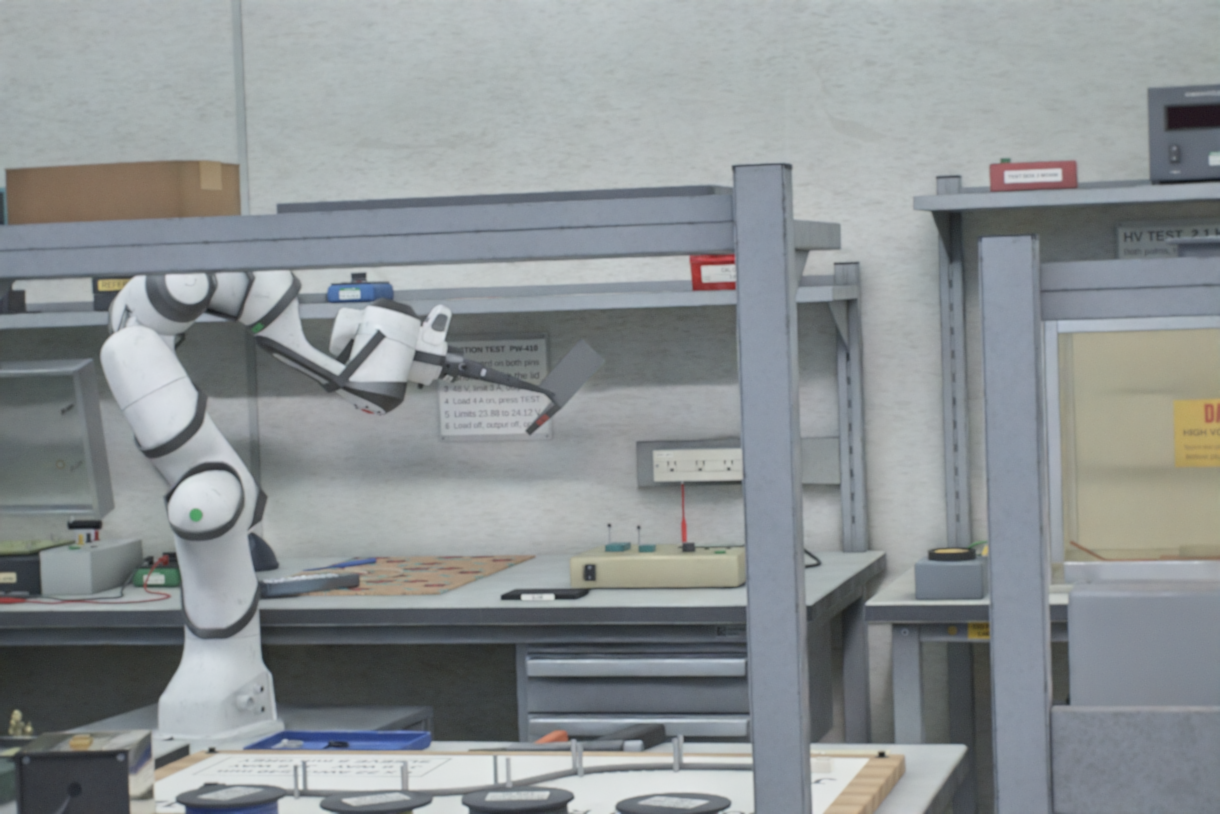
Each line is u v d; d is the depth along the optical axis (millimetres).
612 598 4231
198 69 5097
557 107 4939
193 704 4081
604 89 4917
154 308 4161
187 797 2330
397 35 5003
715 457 4798
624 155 4914
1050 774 1992
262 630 4345
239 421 5113
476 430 4999
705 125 4877
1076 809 1994
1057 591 4095
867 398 4833
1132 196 4363
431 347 4514
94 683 5208
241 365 5106
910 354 4811
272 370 5092
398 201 2207
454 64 4980
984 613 4020
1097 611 2077
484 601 4251
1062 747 1994
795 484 2067
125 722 4294
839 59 4815
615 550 4424
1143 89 4695
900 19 4786
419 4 4990
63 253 2229
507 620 4193
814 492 4864
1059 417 4082
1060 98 4728
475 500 5012
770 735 2080
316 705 4400
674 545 4497
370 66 5018
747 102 4857
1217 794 1969
